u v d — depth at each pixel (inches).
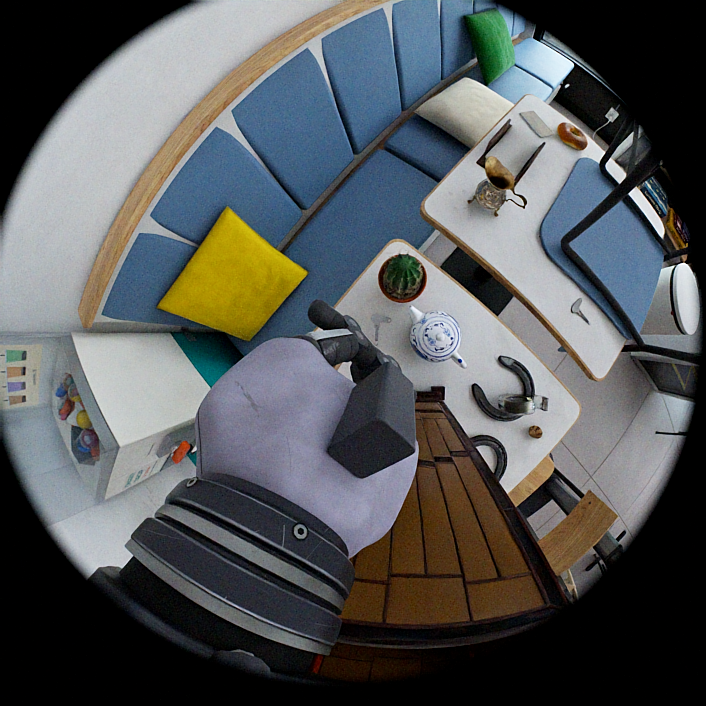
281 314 33.16
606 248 14.22
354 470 2.30
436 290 18.28
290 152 22.53
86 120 7.43
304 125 20.91
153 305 22.72
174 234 19.77
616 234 13.82
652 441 30.00
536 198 16.30
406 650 3.44
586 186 14.51
